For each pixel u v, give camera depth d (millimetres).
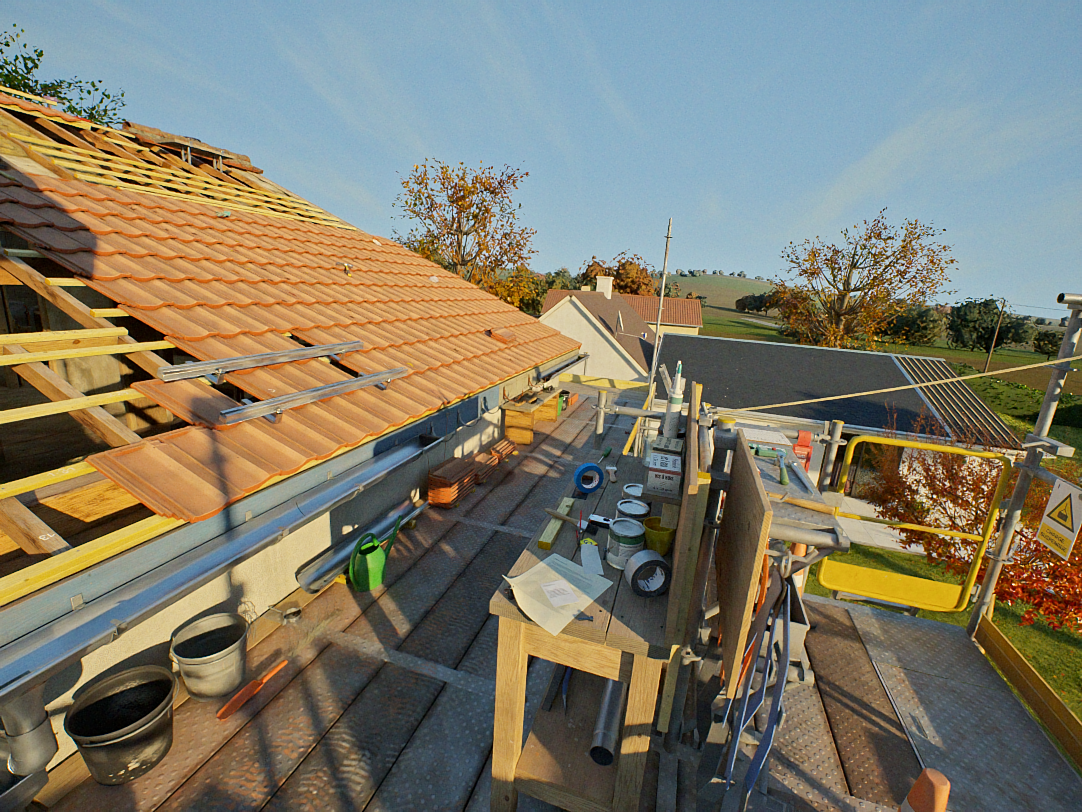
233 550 1710
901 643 2348
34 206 3016
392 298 4666
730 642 990
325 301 3829
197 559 1598
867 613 2570
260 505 1851
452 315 5194
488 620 2337
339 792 1498
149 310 2571
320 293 3917
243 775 1523
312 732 1692
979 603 2402
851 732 1832
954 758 1739
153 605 1318
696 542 1065
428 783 1548
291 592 2448
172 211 4163
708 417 2491
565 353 6320
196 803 1428
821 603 2635
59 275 2905
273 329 2967
